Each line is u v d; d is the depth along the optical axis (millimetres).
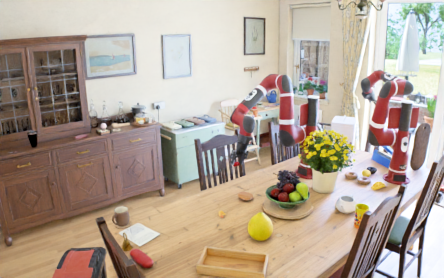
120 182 3478
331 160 2102
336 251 1615
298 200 1935
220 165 2479
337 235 1753
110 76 3625
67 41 2959
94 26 3401
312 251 1625
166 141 3991
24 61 2755
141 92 3946
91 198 3299
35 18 2996
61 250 2810
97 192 3335
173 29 4036
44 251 2781
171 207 2086
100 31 3457
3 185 2701
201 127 4017
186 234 1793
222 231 1822
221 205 2111
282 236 1764
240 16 4679
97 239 3005
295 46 5272
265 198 2196
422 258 2387
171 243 1710
